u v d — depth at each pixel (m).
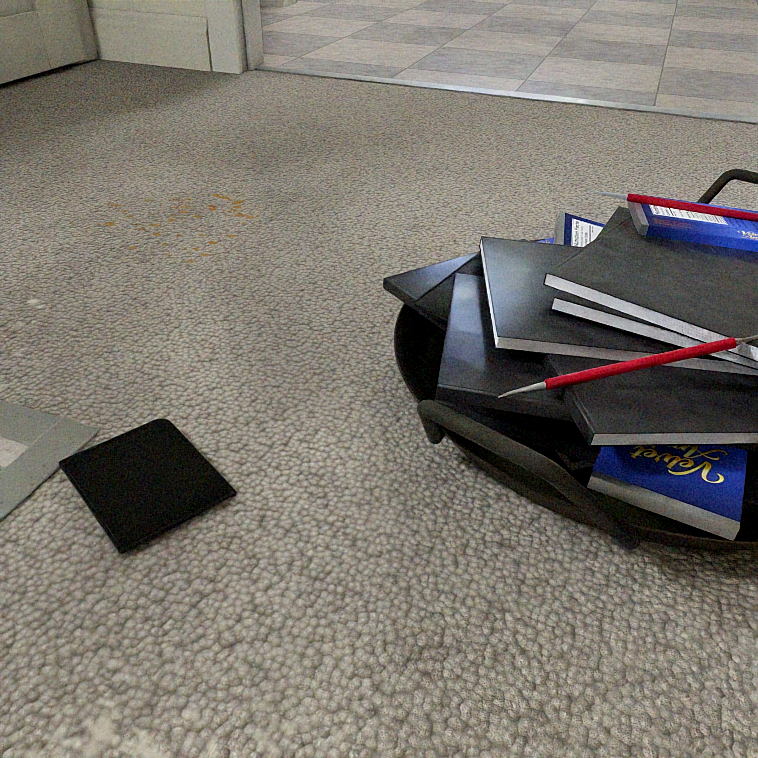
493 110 1.199
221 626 0.371
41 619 0.373
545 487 0.457
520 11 2.087
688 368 0.448
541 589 0.394
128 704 0.336
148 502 0.435
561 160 0.992
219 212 0.821
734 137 1.095
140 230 0.777
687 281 0.487
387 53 1.566
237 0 1.329
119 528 0.418
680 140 1.078
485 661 0.357
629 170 0.963
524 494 0.440
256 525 0.429
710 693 0.345
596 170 0.961
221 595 0.387
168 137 1.049
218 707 0.335
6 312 0.629
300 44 1.632
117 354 0.578
